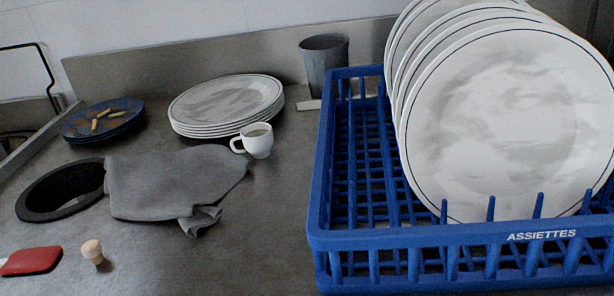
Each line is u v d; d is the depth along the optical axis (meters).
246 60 1.056
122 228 0.673
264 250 0.584
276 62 1.051
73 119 1.035
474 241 0.428
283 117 0.930
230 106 0.945
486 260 0.455
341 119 0.883
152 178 0.732
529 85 0.482
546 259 0.480
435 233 0.429
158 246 0.623
